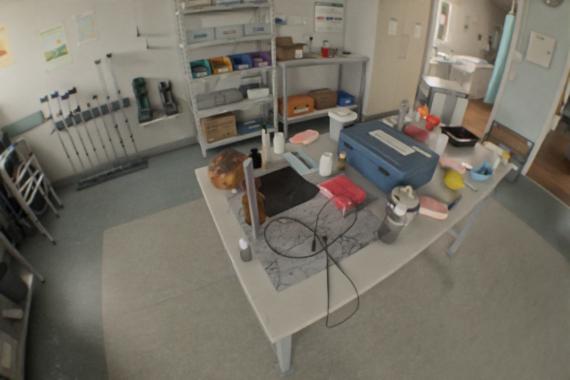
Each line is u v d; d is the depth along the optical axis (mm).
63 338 982
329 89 3051
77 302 1201
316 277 607
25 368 738
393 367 974
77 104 1813
